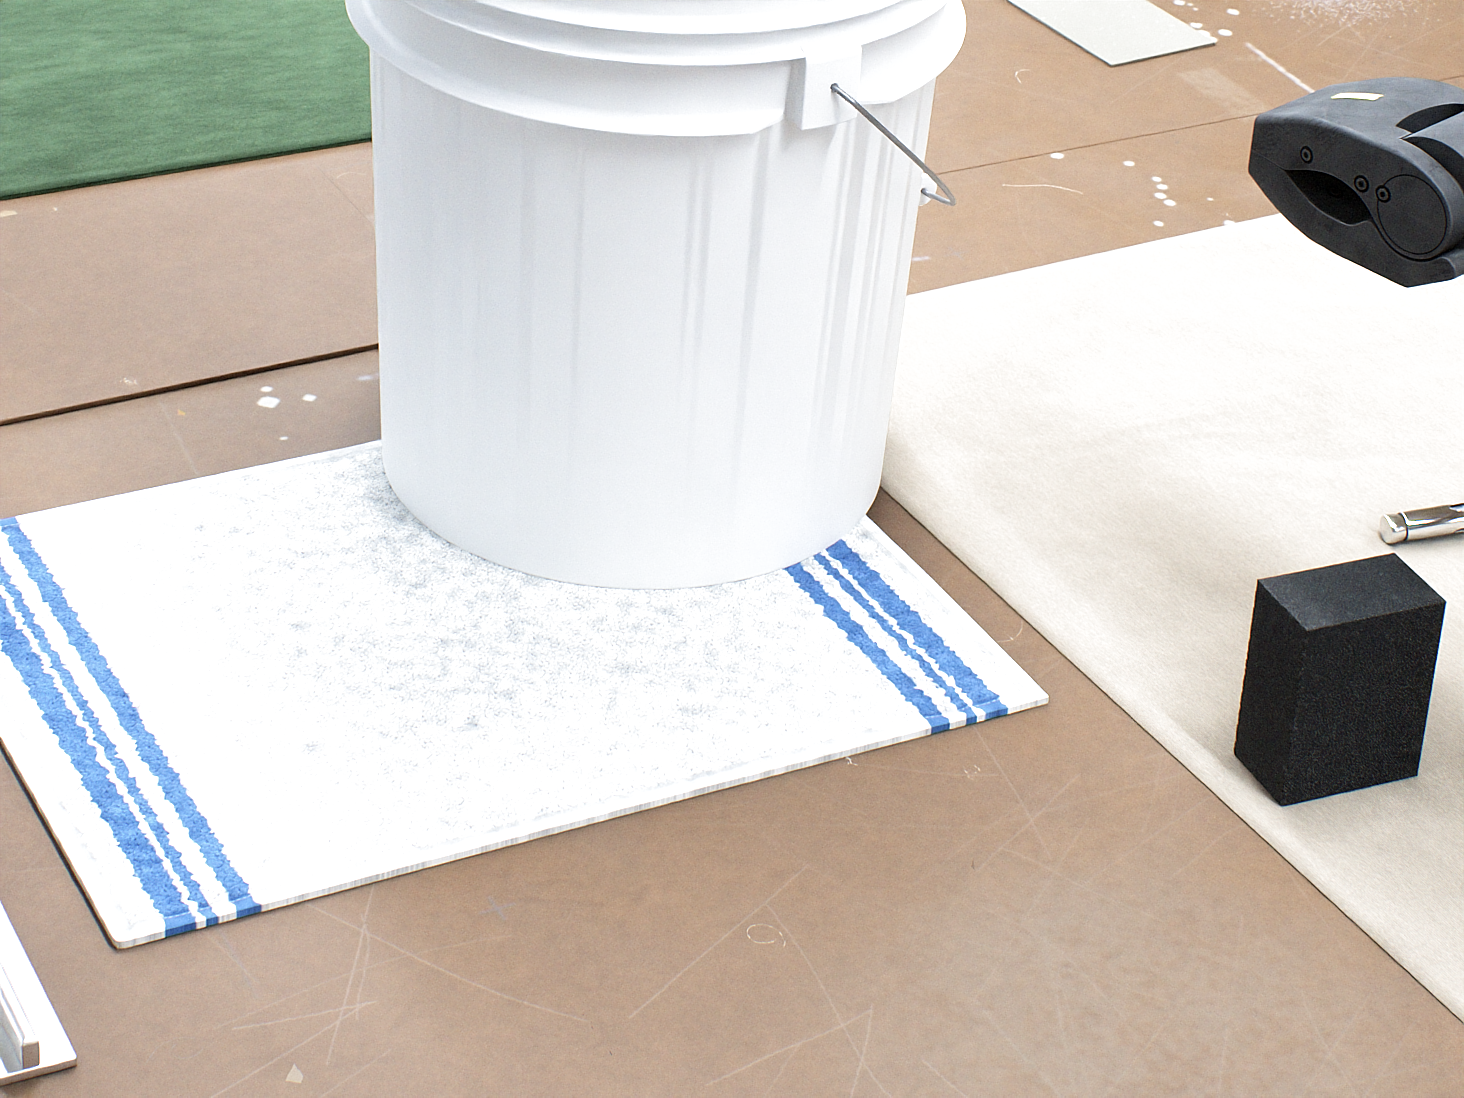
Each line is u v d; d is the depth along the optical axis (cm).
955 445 194.6
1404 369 205.1
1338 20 250.4
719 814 163.7
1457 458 196.3
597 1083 146.8
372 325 202.5
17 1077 144.8
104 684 169.5
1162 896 160.1
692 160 167.5
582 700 170.5
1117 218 220.7
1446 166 157.3
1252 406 200.2
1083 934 157.3
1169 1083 148.8
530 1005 151.0
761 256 171.2
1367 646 163.9
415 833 160.5
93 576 177.8
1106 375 202.5
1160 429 197.4
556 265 170.9
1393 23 250.5
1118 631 179.0
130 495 184.8
